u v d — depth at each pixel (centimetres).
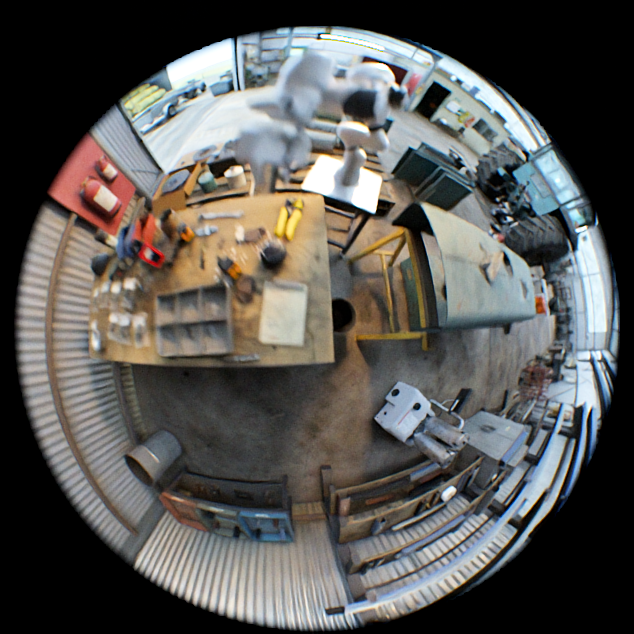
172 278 54.2
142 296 51.4
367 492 106.1
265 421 138.7
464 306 57.0
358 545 71.8
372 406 152.5
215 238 57.2
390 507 115.6
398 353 157.5
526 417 109.0
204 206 56.4
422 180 150.8
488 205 215.5
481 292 58.7
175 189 95.0
